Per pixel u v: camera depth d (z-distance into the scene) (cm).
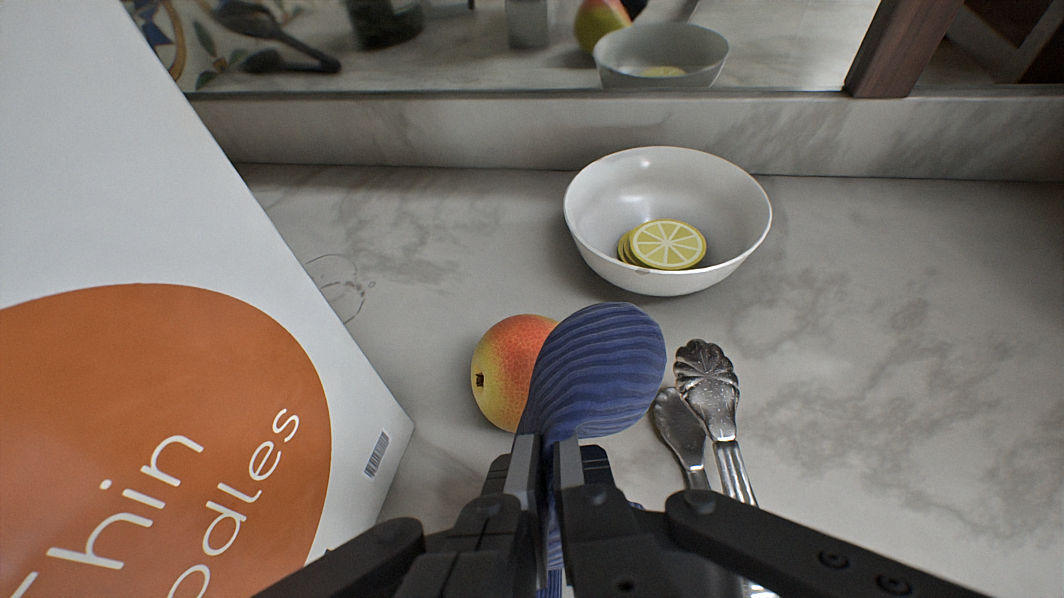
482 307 33.0
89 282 9.8
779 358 28.1
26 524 9.2
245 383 14.3
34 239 8.8
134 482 11.2
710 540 6.7
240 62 41.3
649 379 13.8
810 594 5.5
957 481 22.7
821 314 29.9
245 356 14.2
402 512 24.2
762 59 33.6
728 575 7.0
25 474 9.1
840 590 5.3
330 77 40.9
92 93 9.4
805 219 35.8
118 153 10.1
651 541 5.9
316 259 38.1
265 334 14.9
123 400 10.7
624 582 5.3
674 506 7.6
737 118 36.2
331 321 18.1
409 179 44.6
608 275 29.0
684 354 21.2
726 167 32.2
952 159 35.7
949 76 32.3
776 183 39.0
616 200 35.9
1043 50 30.2
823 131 35.8
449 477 25.2
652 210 36.0
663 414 26.1
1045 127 32.8
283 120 44.1
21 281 8.7
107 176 9.9
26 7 8.3
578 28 34.1
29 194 8.7
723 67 34.5
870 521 21.9
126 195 10.3
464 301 33.6
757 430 25.3
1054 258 31.1
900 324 28.9
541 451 11.7
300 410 17.0
